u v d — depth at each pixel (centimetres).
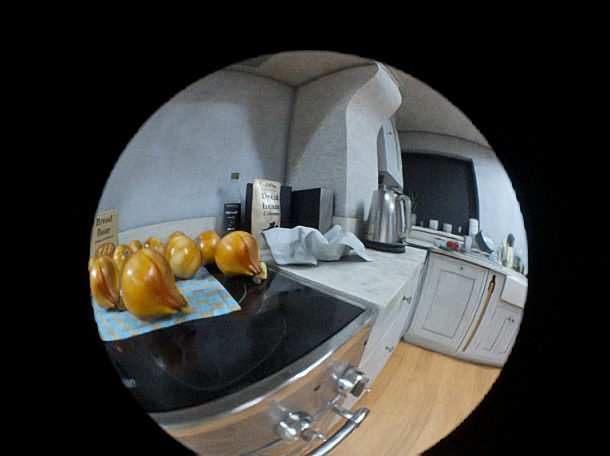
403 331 120.3
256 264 22.9
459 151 81.9
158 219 37.6
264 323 14.0
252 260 22.5
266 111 50.8
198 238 26.0
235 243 20.8
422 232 150.6
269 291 20.6
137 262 7.6
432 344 107.2
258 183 39.6
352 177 53.7
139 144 16.0
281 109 55.4
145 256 8.5
